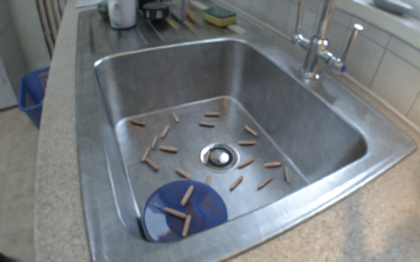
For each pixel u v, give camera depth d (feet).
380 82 1.459
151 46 1.855
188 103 2.258
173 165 1.723
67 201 0.834
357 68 1.604
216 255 0.723
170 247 0.739
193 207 1.460
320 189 0.934
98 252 0.696
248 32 2.200
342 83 1.591
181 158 1.776
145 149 1.820
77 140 1.059
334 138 1.391
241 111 2.227
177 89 2.131
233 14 2.295
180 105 2.232
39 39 6.813
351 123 1.270
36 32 6.633
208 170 1.706
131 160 1.731
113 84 1.840
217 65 2.164
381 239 0.768
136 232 1.102
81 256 0.689
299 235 0.793
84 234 0.747
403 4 1.467
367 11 1.420
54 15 6.487
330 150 1.435
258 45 1.974
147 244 0.740
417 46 1.173
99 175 0.929
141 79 1.933
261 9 2.423
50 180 0.895
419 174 1.008
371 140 1.171
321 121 1.464
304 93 1.552
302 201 0.891
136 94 1.988
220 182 1.636
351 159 1.271
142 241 0.747
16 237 3.345
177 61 1.980
